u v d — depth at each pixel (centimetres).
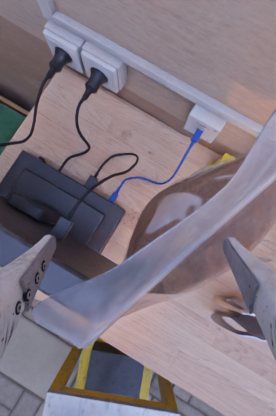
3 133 116.3
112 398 72.4
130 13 42.7
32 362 146.4
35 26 61.9
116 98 70.1
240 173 9.9
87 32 51.4
